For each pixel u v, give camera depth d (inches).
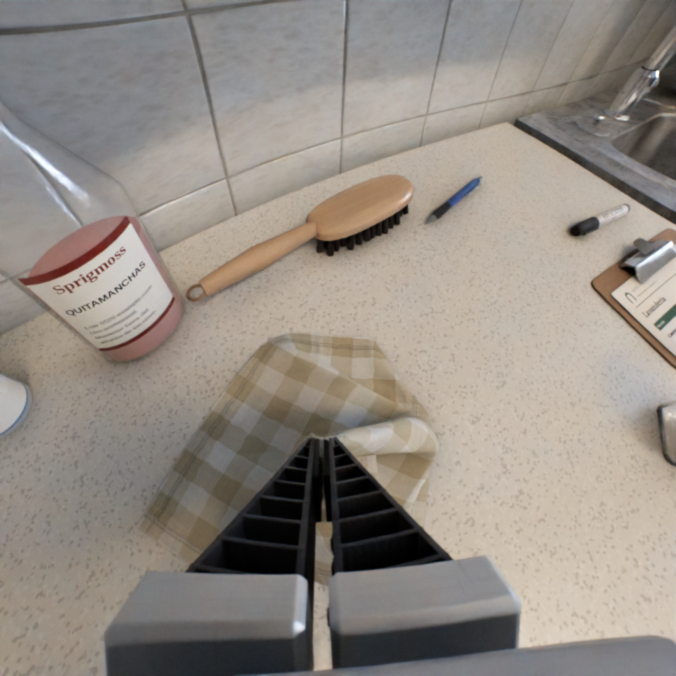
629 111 21.93
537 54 18.19
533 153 18.18
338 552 2.29
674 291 12.24
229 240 12.95
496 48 15.87
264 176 14.15
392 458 8.47
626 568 7.09
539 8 15.46
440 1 12.04
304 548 2.34
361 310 11.29
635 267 12.30
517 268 12.66
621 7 19.86
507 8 14.25
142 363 9.94
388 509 2.89
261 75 10.58
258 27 9.27
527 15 15.34
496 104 19.74
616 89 27.05
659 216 15.55
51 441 8.38
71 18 6.85
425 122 17.46
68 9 6.74
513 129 19.87
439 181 15.63
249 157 12.96
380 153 17.33
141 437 8.68
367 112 14.68
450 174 16.05
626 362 10.44
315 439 5.05
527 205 15.06
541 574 7.04
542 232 14.00
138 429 8.80
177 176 11.61
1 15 6.32
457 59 15.01
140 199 11.29
